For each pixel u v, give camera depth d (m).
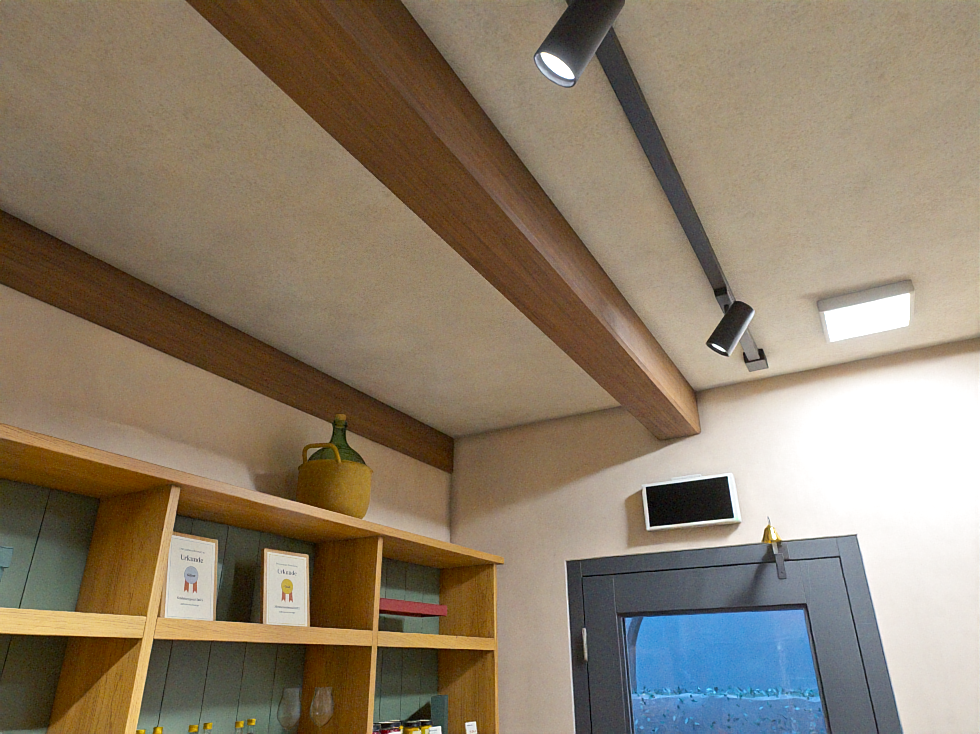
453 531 2.702
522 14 1.013
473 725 2.178
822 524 2.062
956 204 1.445
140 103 1.163
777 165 1.326
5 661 1.257
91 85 1.126
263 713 1.732
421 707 2.296
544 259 1.335
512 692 2.349
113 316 1.599
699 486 2.244
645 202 1.427
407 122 0.997
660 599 2.218
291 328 1.932
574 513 2.474
